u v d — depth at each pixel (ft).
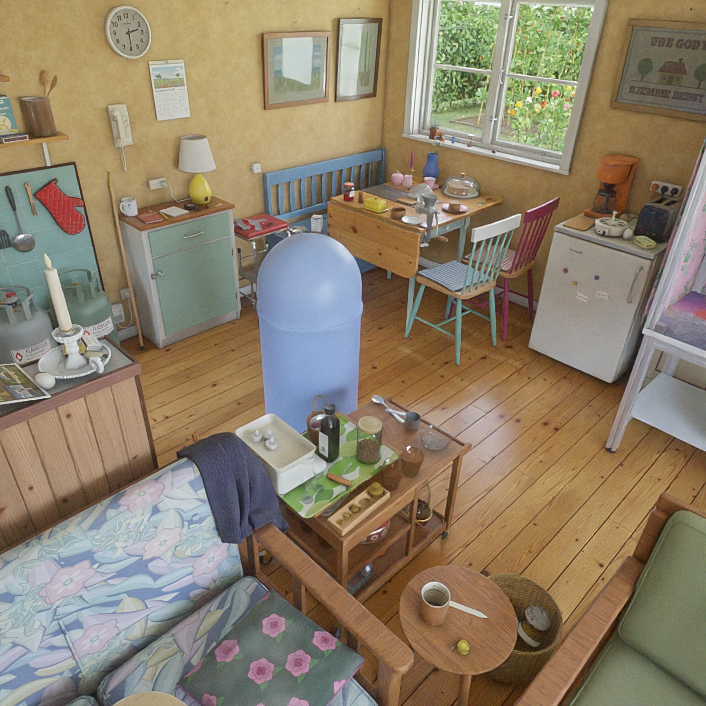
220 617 5.392
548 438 9.801
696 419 9.094
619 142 11.033
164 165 11.213
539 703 4.341
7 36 8.651
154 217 10.687
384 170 15.395
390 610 7.011
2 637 4.266
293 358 8.061
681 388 9.802
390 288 14.509
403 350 12.045
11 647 4.341
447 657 4.952
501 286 13.435
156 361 11.441
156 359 11.501
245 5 11.067
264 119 12.386
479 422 10.110
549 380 11.265
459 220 12.373
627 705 4.894
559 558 7.726
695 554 4.772
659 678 5.084
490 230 10.297
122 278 11.546
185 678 4.691
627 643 5.354
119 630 5.033
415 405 10.469
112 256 11.212
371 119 14.603
